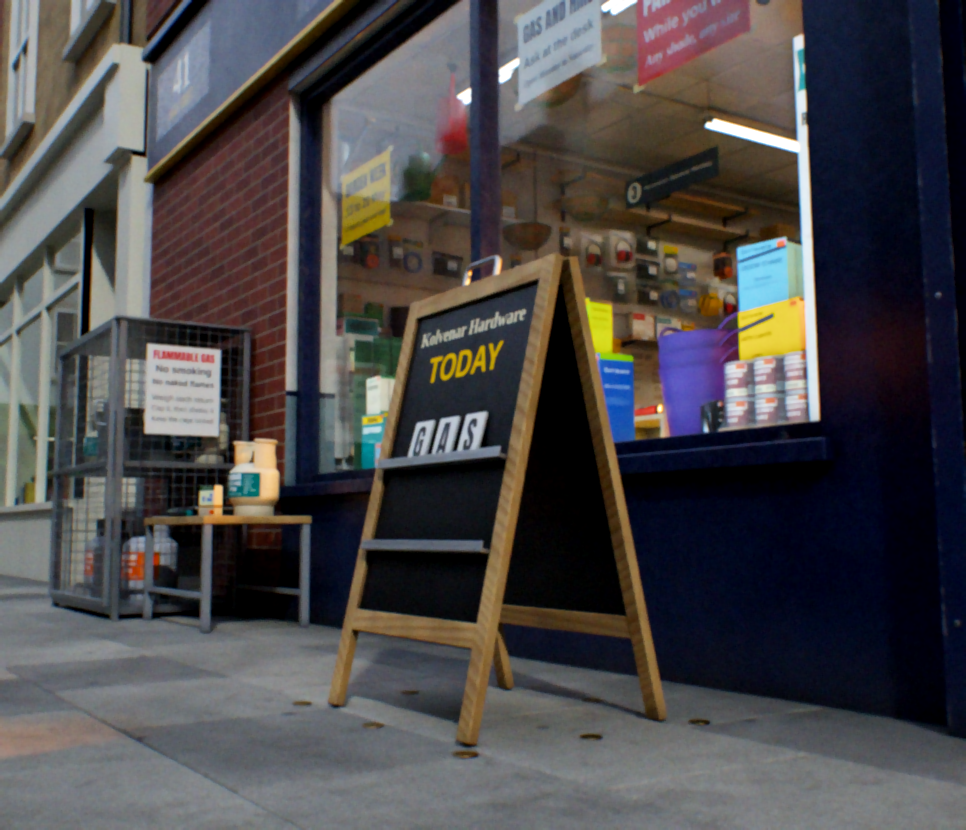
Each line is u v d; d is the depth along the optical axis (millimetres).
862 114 2313
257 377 5076
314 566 4439
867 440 2254
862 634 2236
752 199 9599
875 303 2258
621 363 3407
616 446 3010
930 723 2097
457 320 2381
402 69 6989
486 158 3701
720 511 2586
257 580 4931
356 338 5406
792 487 2410
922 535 2135
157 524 4569
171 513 4562
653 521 2777
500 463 2078
